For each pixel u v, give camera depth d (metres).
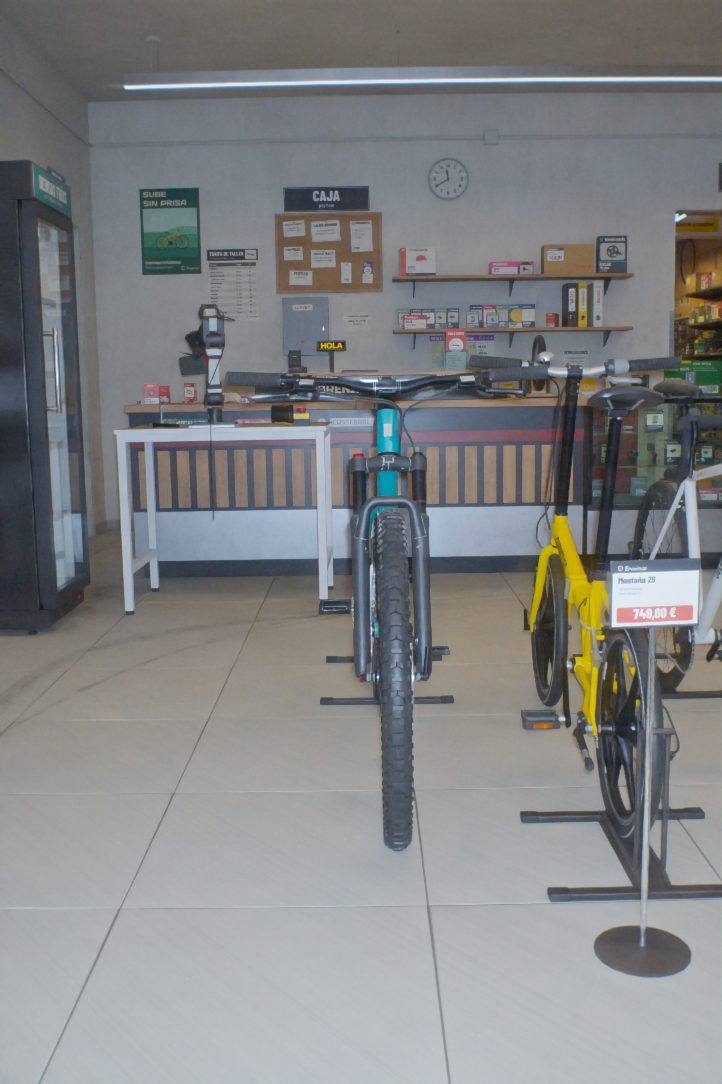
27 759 2.888
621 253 7.242
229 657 3.966
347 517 5.568
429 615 2.355
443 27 5.886
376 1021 1.663
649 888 2.054
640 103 7.272
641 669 2.124
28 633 4.386
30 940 1.922
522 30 5.949
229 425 4.611
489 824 2.417
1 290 4.152
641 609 1.751
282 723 3.174
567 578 2.802
